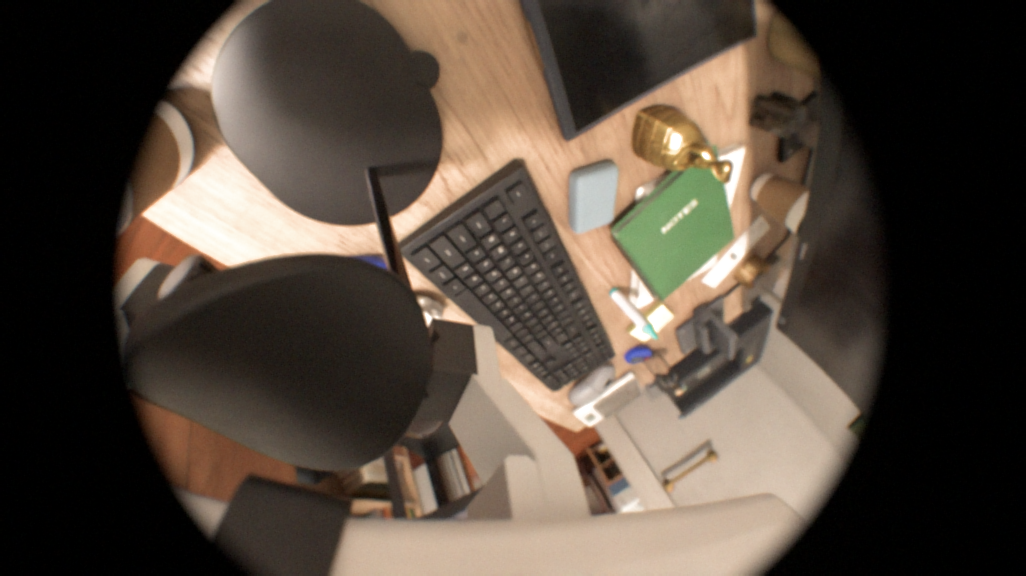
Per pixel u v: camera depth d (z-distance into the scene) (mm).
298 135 210
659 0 242
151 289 53
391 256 164
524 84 261
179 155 168
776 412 1260
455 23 215
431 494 1876
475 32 223
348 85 203
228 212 233
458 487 1838
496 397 64
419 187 268
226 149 207
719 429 1346
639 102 310
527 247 344
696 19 263
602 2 230
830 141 227
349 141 226
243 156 203
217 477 970
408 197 270
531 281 390
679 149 297
